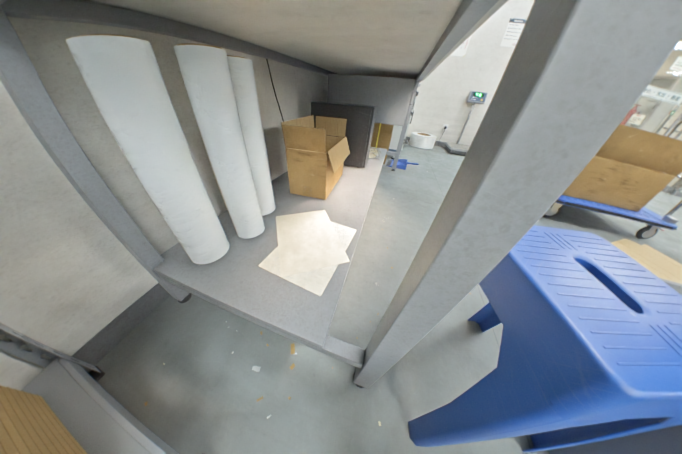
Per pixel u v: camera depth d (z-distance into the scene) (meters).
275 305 0.409
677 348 0.136
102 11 0.256
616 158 0.937
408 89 1.040
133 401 0.373
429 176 1.724
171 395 0.393
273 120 0.908
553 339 0.169
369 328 0.562
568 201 1.078
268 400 0.407
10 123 0.228
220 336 0.510
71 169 0.281
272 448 0.345
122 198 0.418
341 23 0.382
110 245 0.413
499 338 0.553
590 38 0.051
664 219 0.985
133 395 0.381
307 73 1.095
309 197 0.832
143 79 0.252
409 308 0.174
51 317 0.325
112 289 0.433
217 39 0.471
